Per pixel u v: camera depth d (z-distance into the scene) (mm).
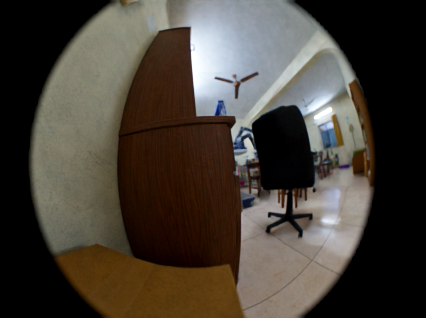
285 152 627
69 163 81
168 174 283
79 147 113
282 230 674
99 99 159
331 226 243
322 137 2382
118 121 281
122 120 288
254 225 969
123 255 84
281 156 662
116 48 130
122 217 261
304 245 338
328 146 2063
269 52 1043
